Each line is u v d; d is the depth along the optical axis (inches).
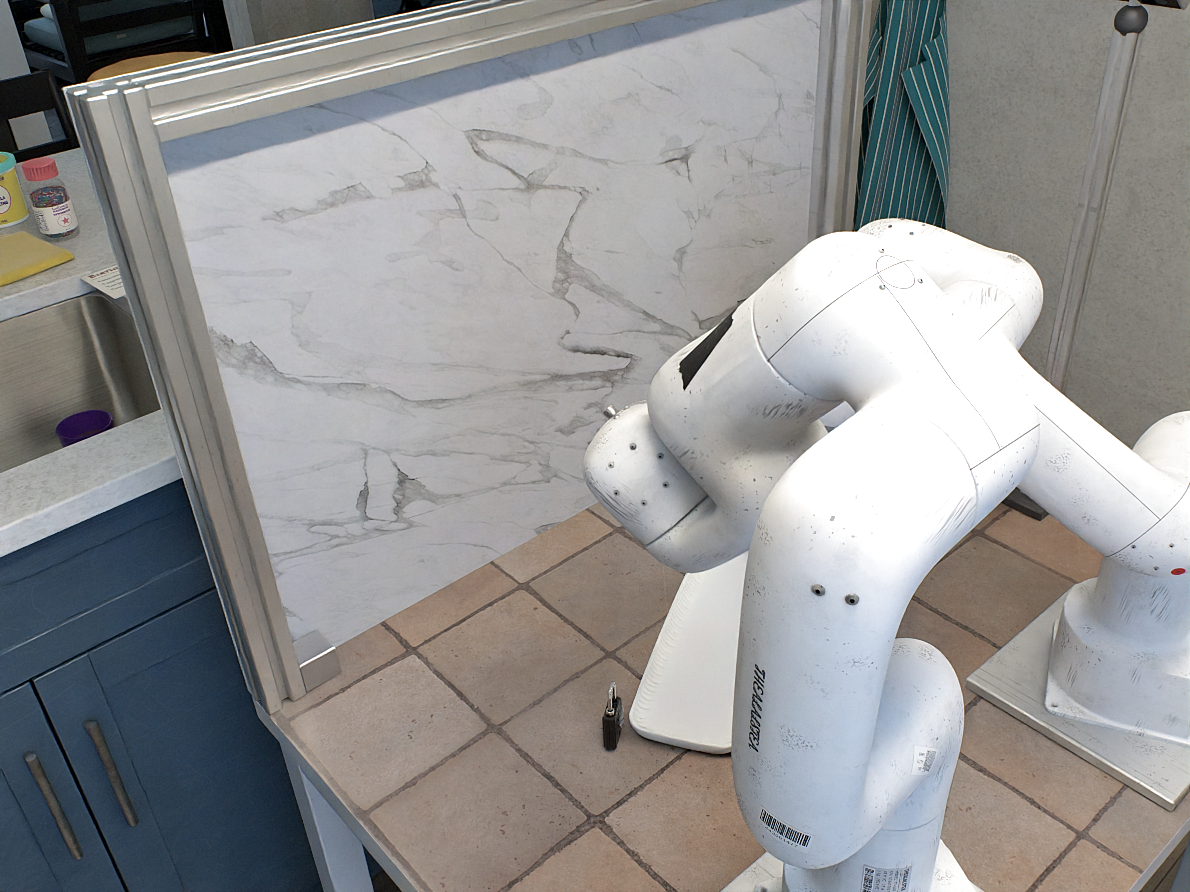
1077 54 84.12
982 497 20.72
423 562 45.93
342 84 33.49
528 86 39.96
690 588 45.92
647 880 34.98
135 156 30.66
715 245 50.24
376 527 43.47
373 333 39.74
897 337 21.41
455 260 40.87
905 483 19.46
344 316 38.64
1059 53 85.10
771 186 51.21
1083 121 85.84
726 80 46.52
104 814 49.75
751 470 25.64
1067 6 83.24
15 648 43.73
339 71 33.64
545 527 50.16
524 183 41.58
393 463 42.75
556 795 37.91
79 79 202.83
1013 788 37.27
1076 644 38.46
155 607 47.36
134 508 44.88
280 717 41.50
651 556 48.41
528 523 49.29
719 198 49.16
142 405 63.03
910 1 88.36
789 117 50.13
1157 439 34.00
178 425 34.86
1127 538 31.60
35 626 44.20
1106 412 94.42
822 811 22.57
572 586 46.99
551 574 47.71
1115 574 37.05
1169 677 36.67
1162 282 86.29
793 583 19.86
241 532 37.90
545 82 40.38
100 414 59.13
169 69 31.17
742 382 23.98
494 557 48.69
